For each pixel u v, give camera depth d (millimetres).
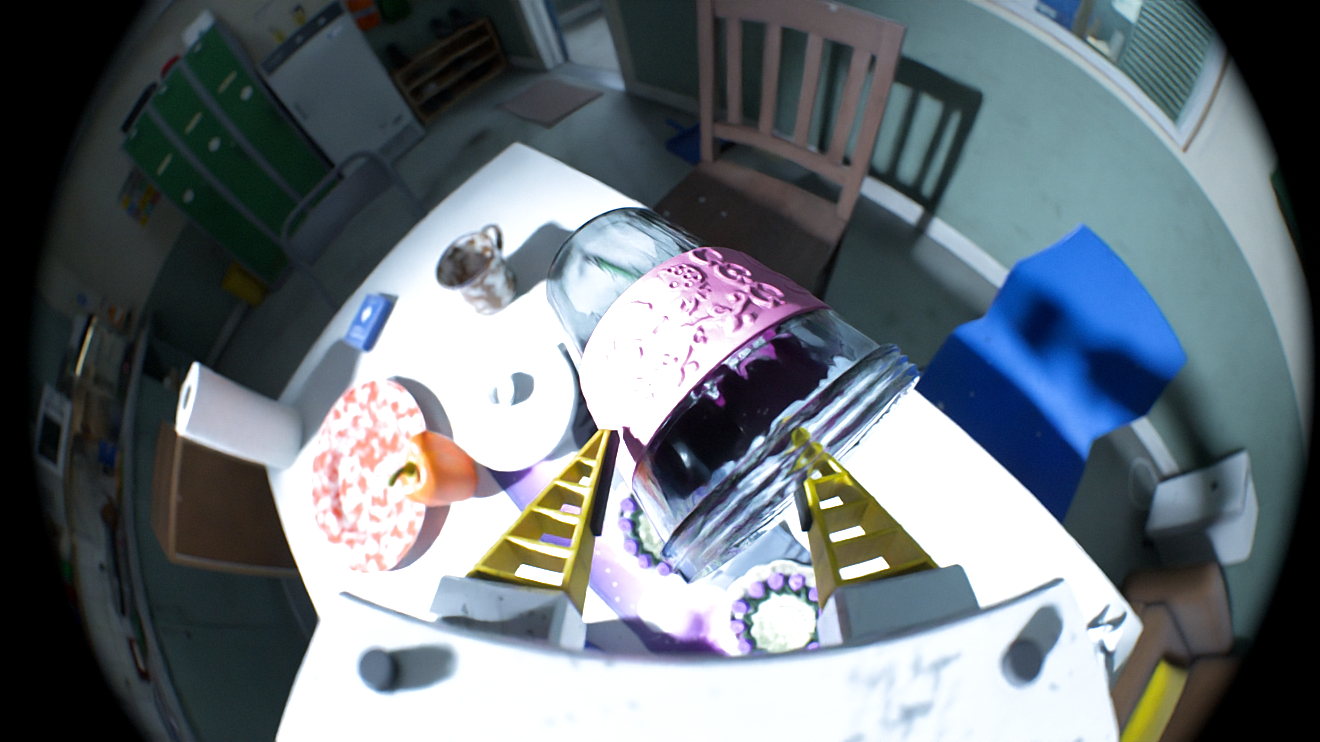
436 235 586
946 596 51
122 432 490
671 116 1730
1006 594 287
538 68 2182
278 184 1453
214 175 1003
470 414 366
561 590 63
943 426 371
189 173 824
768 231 826
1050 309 504
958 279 1213
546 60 2097
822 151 1396
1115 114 387
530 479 411
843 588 58
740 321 100
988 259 1137
